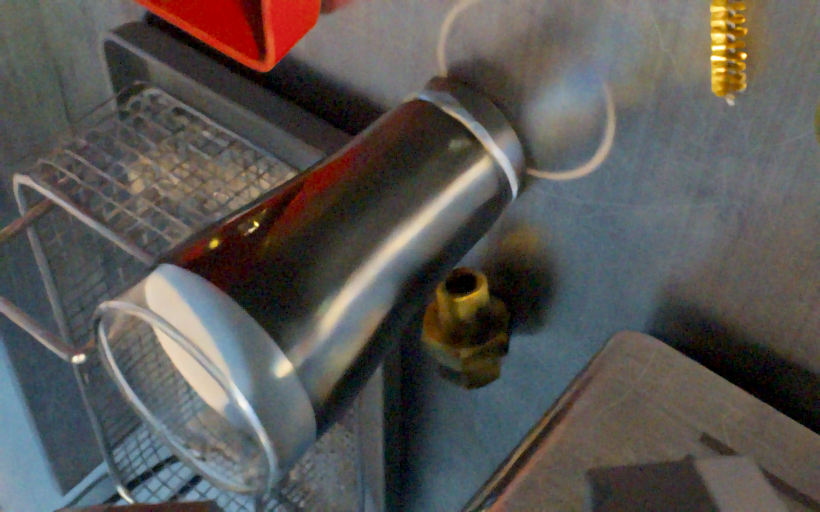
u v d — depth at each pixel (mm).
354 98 475
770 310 396
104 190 684
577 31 377
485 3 395
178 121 568
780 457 388
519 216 452
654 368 410
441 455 613
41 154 651
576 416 396
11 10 582
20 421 789
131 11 545
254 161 506
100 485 906
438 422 594
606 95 385
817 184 352
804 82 333
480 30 405
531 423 537
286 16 428
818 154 345
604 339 465
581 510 372
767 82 341
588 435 391
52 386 771
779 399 420
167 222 612
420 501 663
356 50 455
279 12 422
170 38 528
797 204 362
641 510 94
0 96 605
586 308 460
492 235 471
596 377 408
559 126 408
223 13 460
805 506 376
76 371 610
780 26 327
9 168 636
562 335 481
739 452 389
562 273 456
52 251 701
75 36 594
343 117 487
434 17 416
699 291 413
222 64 519
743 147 362
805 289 380
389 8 428
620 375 407
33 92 622
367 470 672
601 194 415
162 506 102
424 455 626
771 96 344
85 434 833
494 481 383
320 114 497
